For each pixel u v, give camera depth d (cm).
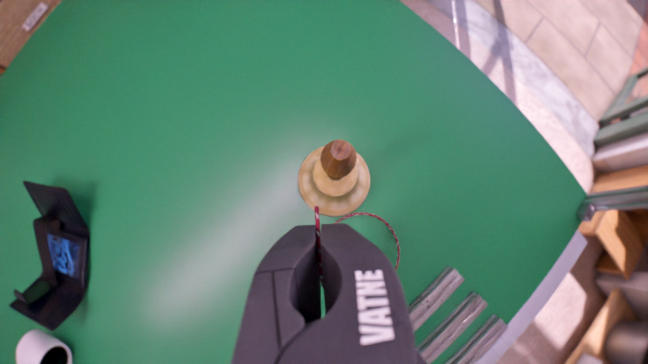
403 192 33.0
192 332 31.9
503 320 30.1
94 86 37.5
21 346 25.3
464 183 32.7
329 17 36.7
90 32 39.3
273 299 11.0
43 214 33.7
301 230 16.4
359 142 34.1
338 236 15.4
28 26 44.9
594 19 110.6
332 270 14.0
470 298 30.0
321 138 34.4
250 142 34.7
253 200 33.8
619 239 76.6
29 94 38.7
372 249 13.7
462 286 31.1
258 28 37.0
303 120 34.8
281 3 37.4
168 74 36.8
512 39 110.4
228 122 35.3
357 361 8.3
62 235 33.9
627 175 79.4
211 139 35.1
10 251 34.7
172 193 34.4
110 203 34.7
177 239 33.6
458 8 113.6
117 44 38.3
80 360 31.7
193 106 35.9
